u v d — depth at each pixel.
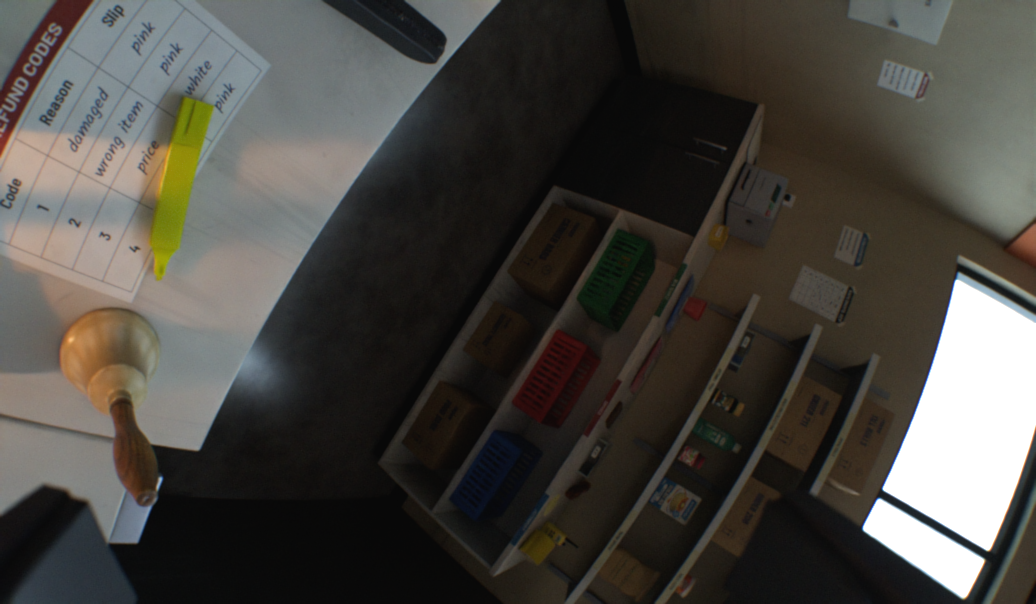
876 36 1.131
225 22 0.221
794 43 1.441
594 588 1.768
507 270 2.103
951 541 1.193
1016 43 0.695
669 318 1.756
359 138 0.353
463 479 1.842
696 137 1.847
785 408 1.458
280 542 1.401
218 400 0.348
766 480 1.628
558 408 2.075
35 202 0.173
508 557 1.579
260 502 1.546
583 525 1.900
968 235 1.468
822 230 1.854
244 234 0.309
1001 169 1.099
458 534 1.730
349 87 0.321
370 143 0.364
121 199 0.221
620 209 1.914
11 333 0.183
